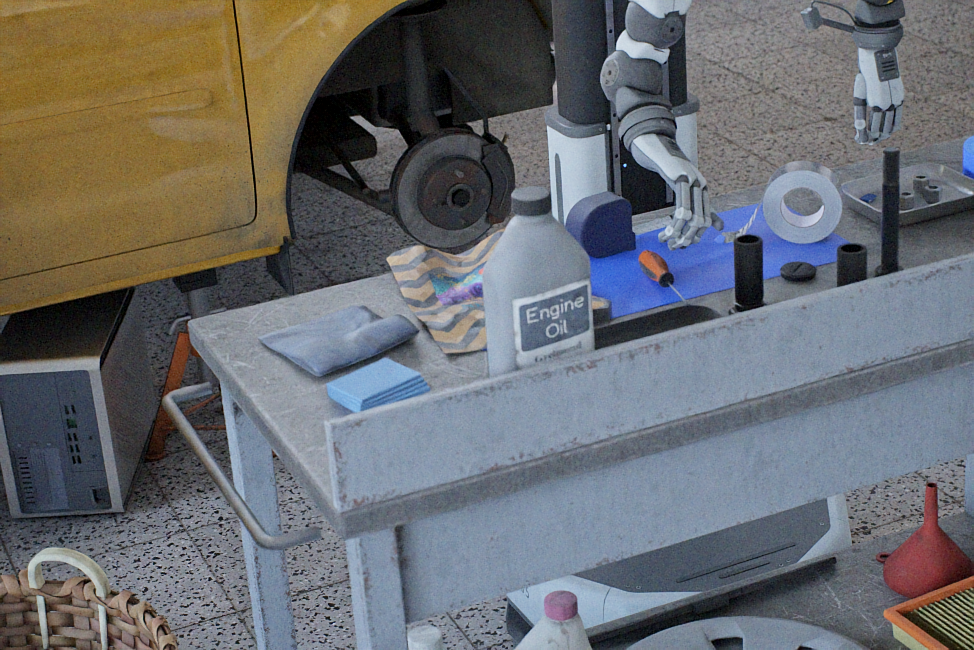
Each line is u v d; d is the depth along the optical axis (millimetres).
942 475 3522
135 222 3498
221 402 3990
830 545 2880
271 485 2278
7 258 3431
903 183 2442
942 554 2595
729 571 2826
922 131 5125
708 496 2030
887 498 3463
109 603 2748
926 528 2604
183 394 2196
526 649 2239
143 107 3406
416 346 2131
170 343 4266
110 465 3545
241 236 3614
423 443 1826
